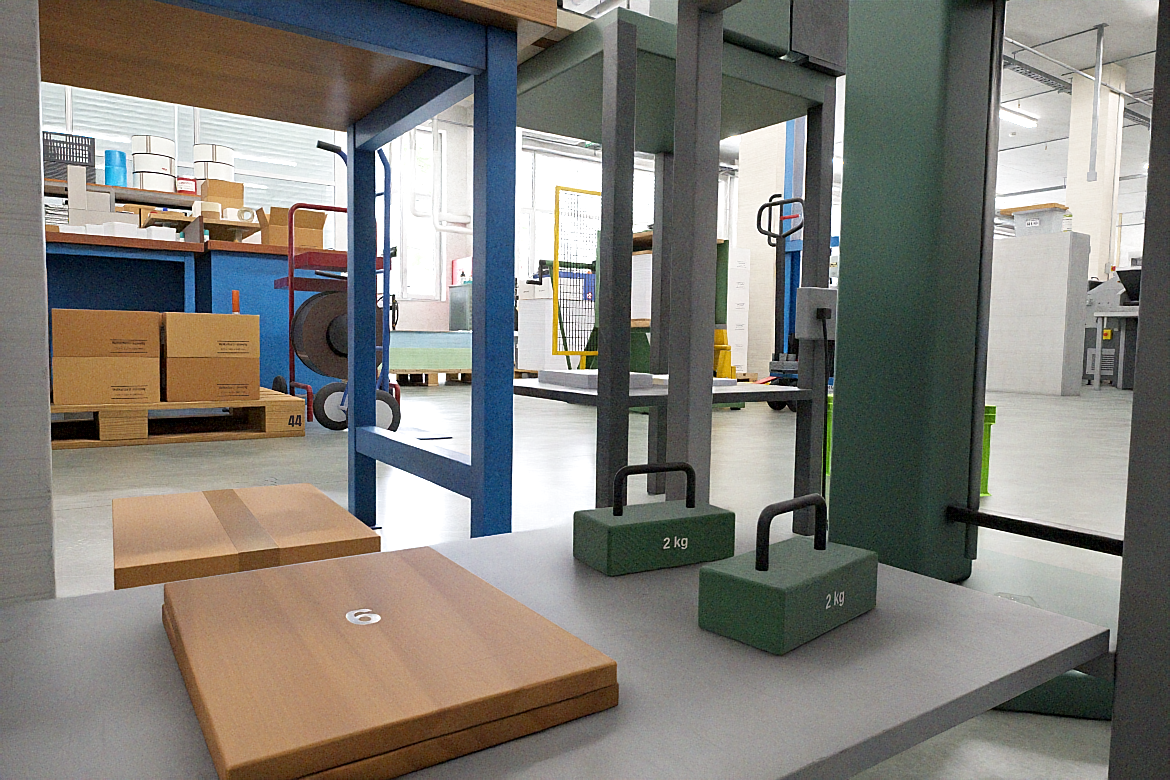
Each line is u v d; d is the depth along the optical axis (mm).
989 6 1036
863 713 362
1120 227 20347
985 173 1009
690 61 789
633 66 1222
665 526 583
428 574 486
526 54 1414
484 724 323
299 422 2928
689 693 380
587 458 2514
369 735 294
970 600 526
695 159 788
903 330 1043
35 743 323
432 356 6127
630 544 569
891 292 1057
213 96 1329
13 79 642
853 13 1098
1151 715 463
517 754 321
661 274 1900
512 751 323
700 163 791
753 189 6597
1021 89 10764
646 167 14120
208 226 4693
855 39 1096
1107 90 9702
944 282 1018
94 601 494
